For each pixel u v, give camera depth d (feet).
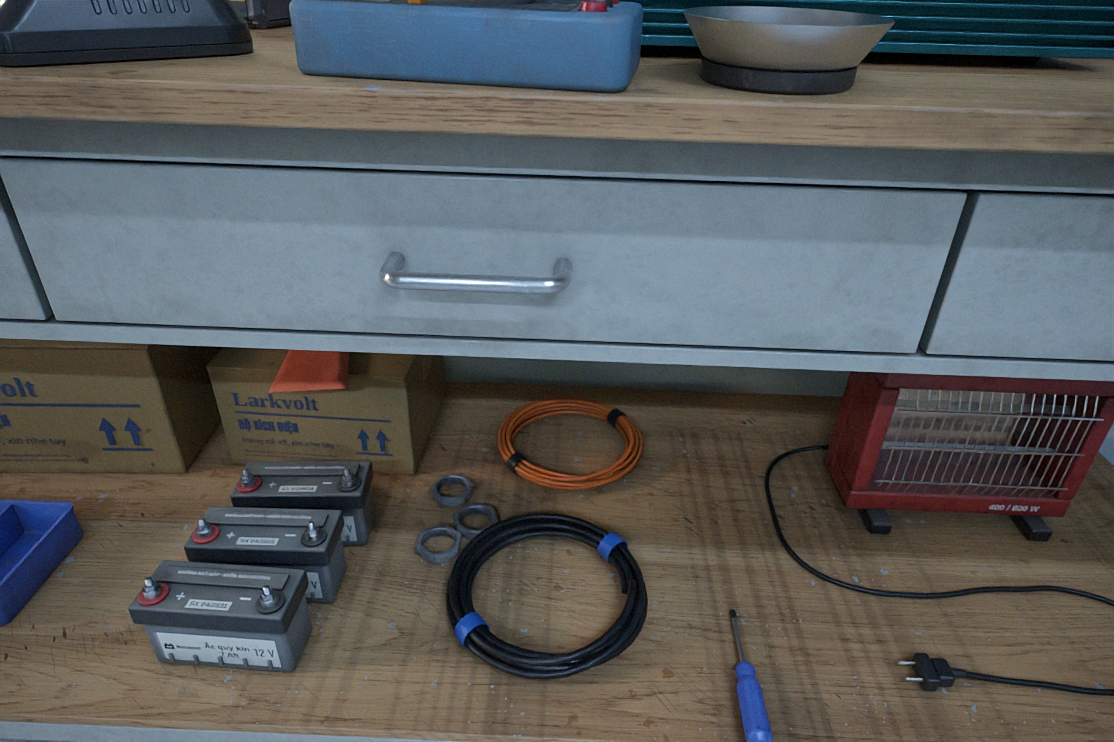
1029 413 3.005
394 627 2.533
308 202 1.345
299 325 1.483
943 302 1.412
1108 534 3.036
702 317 1.442
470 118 1.123
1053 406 2.722
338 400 3.061
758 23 1.071
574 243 1.370
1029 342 1.447
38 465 3.175
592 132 1.128
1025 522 3.001
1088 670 2.458
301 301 1.454
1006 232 1.331
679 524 3.018
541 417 3.638
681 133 1.124
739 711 2.290
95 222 1.380
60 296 1.466
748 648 2.496
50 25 1.174
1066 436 2.921
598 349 1.496
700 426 3.635
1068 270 1.365
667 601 2.664
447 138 1.269
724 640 2.522
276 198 1.343
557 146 1.270
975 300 1.404
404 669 2.390
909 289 1.396
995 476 3.090
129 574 2.711
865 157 1.262
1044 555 2.920
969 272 1.374
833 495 3.204
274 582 2.309
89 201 1.359
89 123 1.277
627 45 1.091
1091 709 2.332
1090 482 3.331
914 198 1.304
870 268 1.376
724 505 3.128
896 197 1.304
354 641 2.479
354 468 2.810
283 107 1.124
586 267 1.395
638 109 1.108
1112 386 2.675
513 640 2.499
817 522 3.051
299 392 3.053
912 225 1.330
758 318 1.439
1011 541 2.984
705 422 3.667
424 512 3.041
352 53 1.151
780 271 1.386
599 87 1.114
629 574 2.652
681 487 3.224
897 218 1.324
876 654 2.489
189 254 1.408
